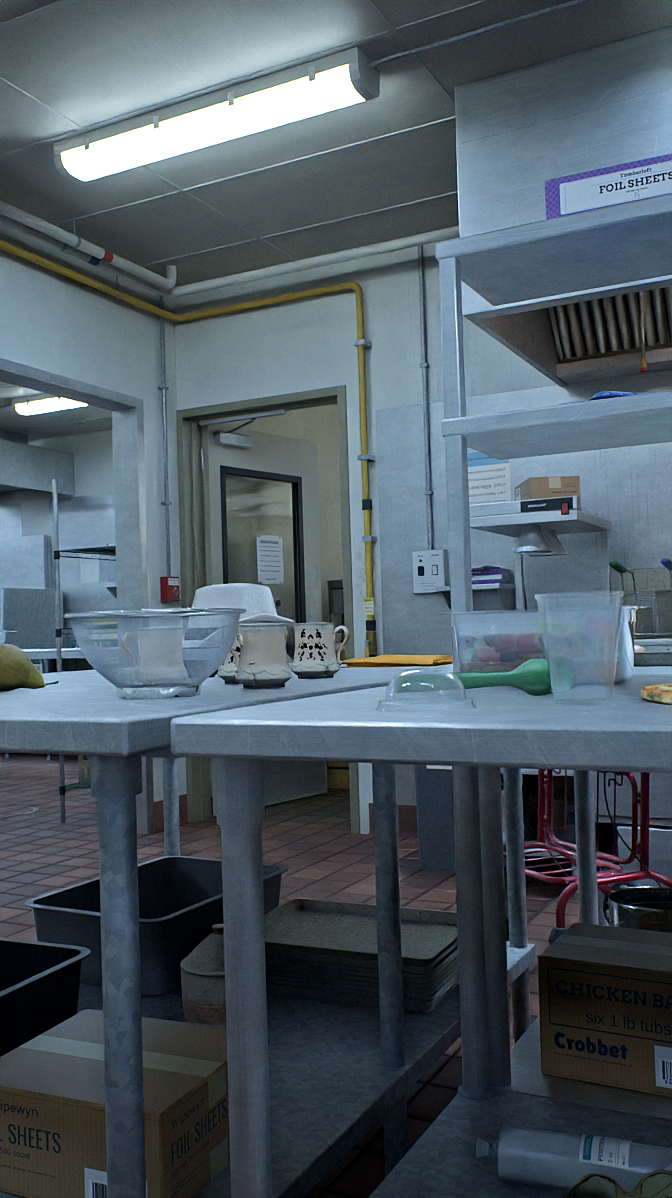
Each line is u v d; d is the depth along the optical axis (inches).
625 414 63.40
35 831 210.33
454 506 68.45
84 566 364.25
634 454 174.87
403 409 194.28
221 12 120.38
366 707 42.96
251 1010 40.50
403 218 182.55
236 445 225.25
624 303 166.10
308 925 90.22
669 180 63.63
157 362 212.63
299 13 121.06
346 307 200.15
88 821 219.98
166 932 83.76
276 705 45.79
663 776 138.16
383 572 195.79
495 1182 53.19
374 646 193.93
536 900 145.88
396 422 194.90
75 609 365.93
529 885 154.43
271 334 207.76
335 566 279.86
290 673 61.28
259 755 38.59
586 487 178.50
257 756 38.65
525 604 180.13
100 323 197.13
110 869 44.20
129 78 134.02
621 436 70.66
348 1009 79.17
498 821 68.32
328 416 279.80
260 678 59.95
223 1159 55.96
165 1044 59.44
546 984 69.28
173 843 110.14
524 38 127.65
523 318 158.12
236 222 182.00
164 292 203.84
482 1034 63.05
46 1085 54.47
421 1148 56.90
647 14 123.41
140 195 169.58
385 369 196.24
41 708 48.69
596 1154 51.17
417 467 192.86
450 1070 90.88
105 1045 44.27
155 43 126.27
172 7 119.13
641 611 165.19
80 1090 53.74
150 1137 50.83
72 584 366.67
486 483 186.63
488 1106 61.62
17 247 174.37
